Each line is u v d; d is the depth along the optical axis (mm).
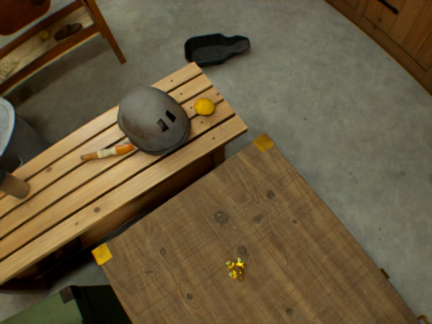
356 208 1262
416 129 1371
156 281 629
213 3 1859
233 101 1540
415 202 1236
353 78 1523
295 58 1610
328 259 608
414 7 1204
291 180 684
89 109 1627
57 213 923
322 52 1610
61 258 1151
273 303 587
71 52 1835
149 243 663
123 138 1017
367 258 598
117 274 643
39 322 727
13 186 879
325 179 1329
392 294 561
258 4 1814
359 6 1545
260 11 1786
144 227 679
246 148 727
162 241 662
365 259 598
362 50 1593
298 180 683
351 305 565
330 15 1723
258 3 1818
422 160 1306
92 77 1719
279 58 1620
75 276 1276
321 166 1355
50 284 1270
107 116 1047
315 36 1662
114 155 982
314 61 1590
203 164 1245
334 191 1303
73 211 923
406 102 1435
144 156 968
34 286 1155
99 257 660
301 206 659
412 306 1067
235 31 1735
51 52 1462
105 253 662
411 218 1212
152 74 1670
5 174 842
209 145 958
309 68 1574
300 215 651
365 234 1214
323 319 562
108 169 982
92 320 766
